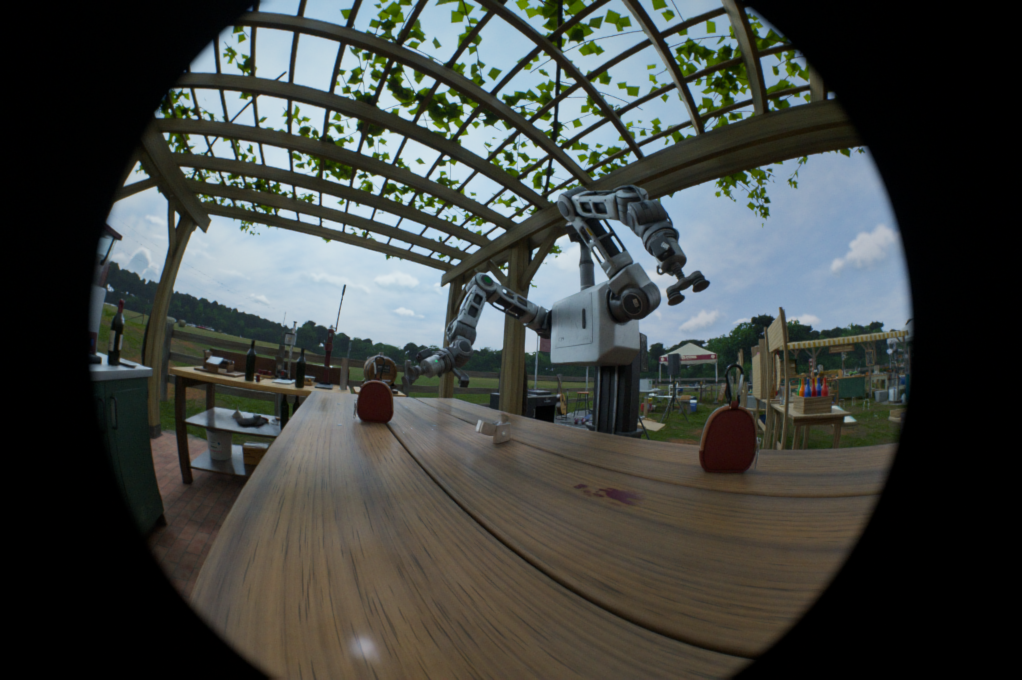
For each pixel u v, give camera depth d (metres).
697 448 0.306
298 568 0.064
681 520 0.131
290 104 0.680
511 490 0.223
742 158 0.689
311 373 1.794
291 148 0.930
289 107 0.698
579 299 0.780
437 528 0.145
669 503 0.164
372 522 0.134
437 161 1.446
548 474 0.269
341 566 0.080
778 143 0.472
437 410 0.695
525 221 1.936
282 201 1.500
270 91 0.474
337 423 0.379
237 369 1.315
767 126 0.424
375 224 2.154
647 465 0.271
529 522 0.162
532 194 1.712
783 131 0.359
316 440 0.269
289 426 0.288
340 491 0.164
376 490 0.185
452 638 0.051
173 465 0.547
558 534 0.143
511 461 0.315
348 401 0.623
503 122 1.165
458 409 0.752
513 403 1.845
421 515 0.159
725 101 0.577
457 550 0.121
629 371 0.778
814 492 0.072
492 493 0.214
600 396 0.876
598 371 0.898
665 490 0.192
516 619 0.066
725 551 0.076
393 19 0.431
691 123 0.795
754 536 0.075
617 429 0.769
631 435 0.720
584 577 0.094
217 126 0.479
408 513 0.158
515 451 0.362
